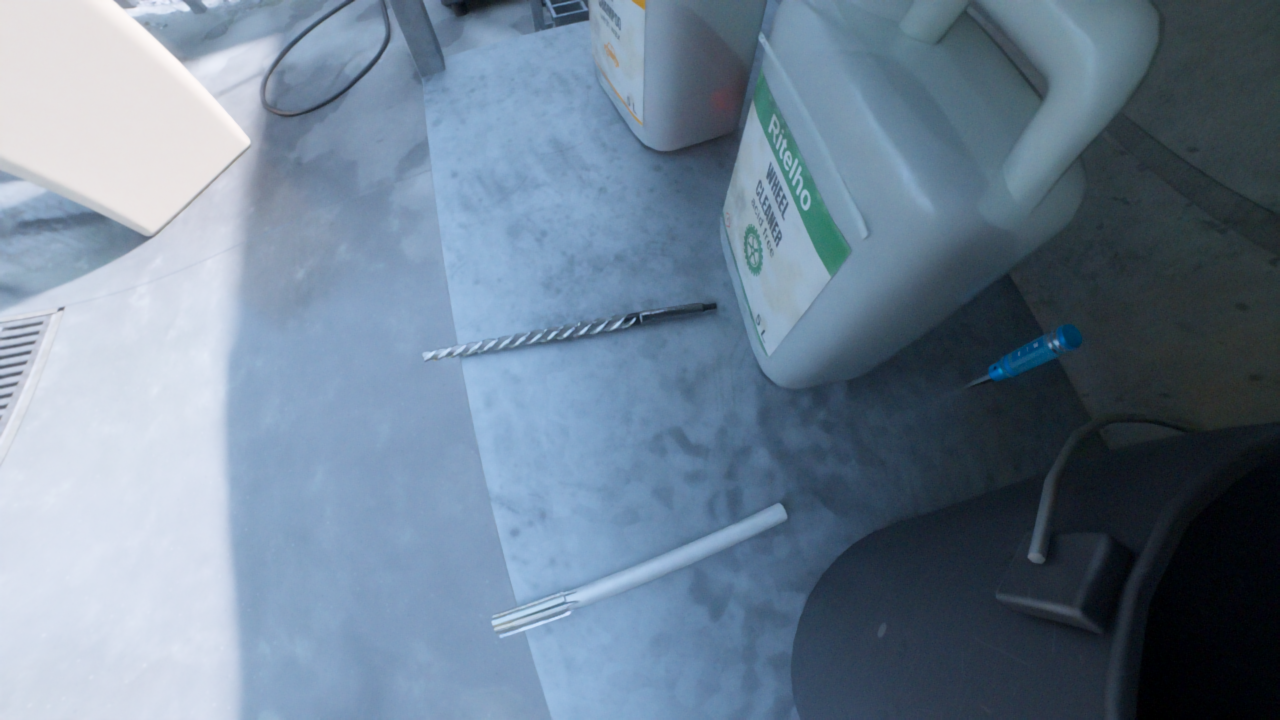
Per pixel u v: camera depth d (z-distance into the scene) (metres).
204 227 0.792
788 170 0.238
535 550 0.317
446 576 0.561
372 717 0.487
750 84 0.489
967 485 0.324
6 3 0.559
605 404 0.356
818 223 0.218
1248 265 0.265
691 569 0.311
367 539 0.576
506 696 0.505
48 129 0.617
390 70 0.940
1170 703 0.212
